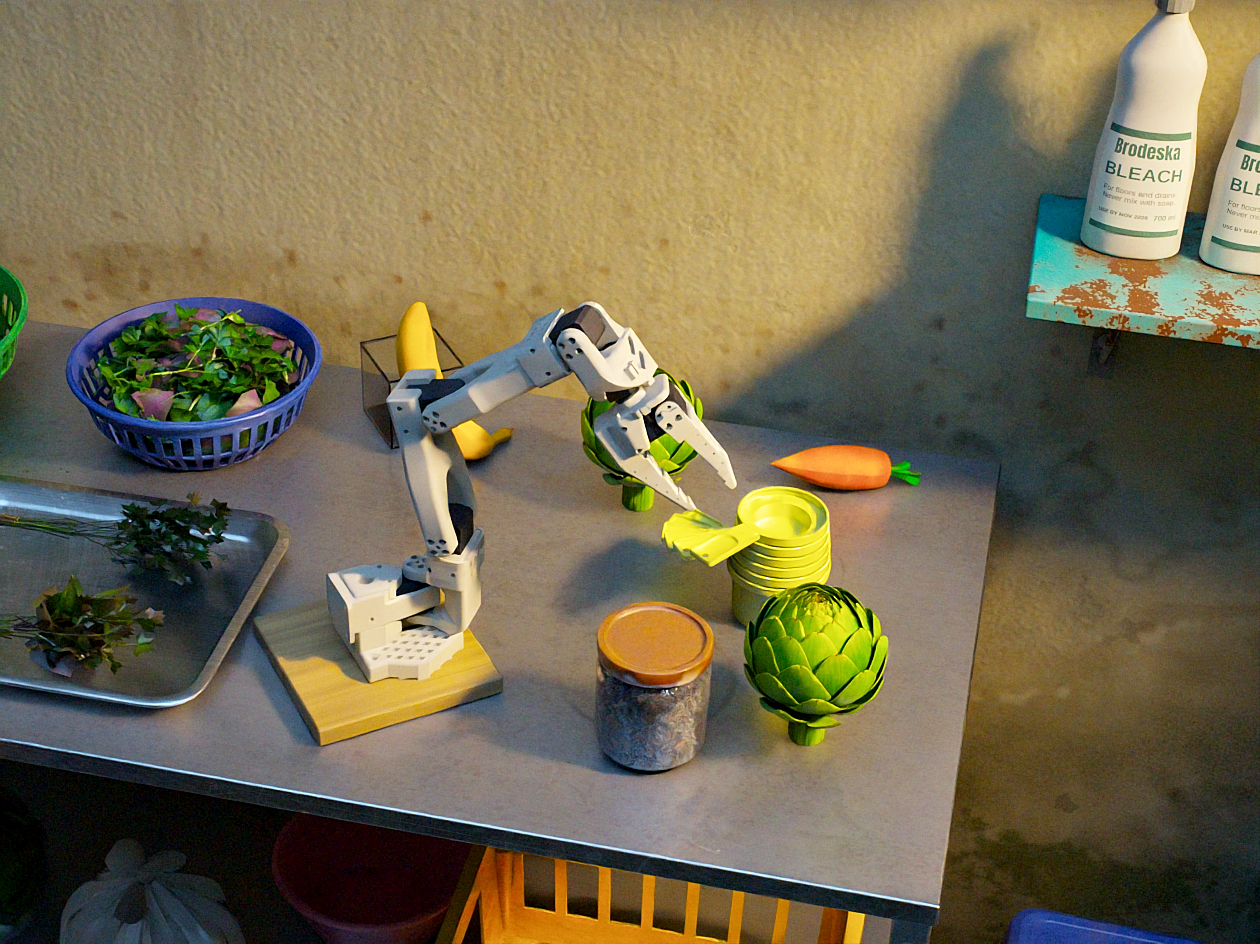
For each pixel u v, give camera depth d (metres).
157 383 1.965
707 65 1.911
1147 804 2.274
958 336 2.009
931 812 1.646
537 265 2.063
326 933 2.197
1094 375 1.995
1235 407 1.990
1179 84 1.721
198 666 1.754
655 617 1.662
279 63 2.000
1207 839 2.282
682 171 1.974
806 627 1.622
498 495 1.973
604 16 1.905
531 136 1.987
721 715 1.730
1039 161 1.895
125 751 1.667
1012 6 1.822
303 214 2.086
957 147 1.904
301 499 1.956
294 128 2.035
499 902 2.239
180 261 2.147
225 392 1.961
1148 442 2.030
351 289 2.123
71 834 2.373
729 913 2.314
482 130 1.994
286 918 2.282
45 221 2.154
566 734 1.704
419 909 2.297
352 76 1.991
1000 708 2.244
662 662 1.617
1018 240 1.942
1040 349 1.999
